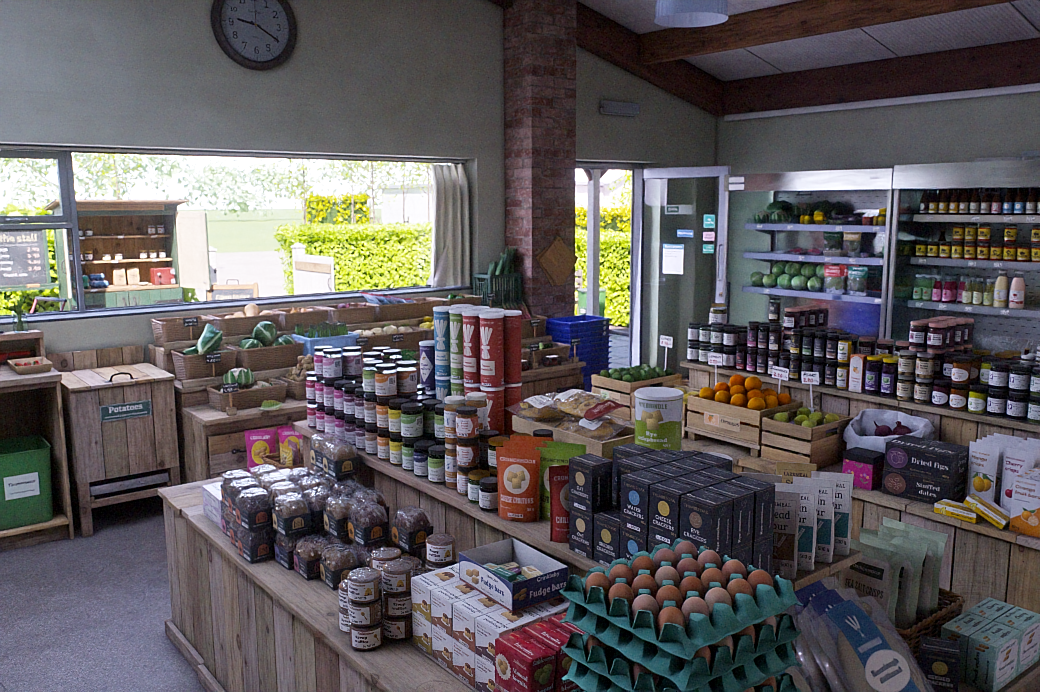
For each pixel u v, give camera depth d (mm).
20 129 4811
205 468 4730
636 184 8031
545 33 6531
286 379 5159
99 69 5016
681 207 7775
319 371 3213
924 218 6224
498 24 6664
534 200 6658
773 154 7875
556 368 6138
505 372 2931
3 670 3358
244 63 5479
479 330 2906
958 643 2037
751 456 3952
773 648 1445
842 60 7096
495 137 6775
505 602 2046
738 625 1392
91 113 5018
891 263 6226
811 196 7390
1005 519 3053
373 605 2194
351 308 5880
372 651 2207
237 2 5431
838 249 7155
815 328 4339
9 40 4729
